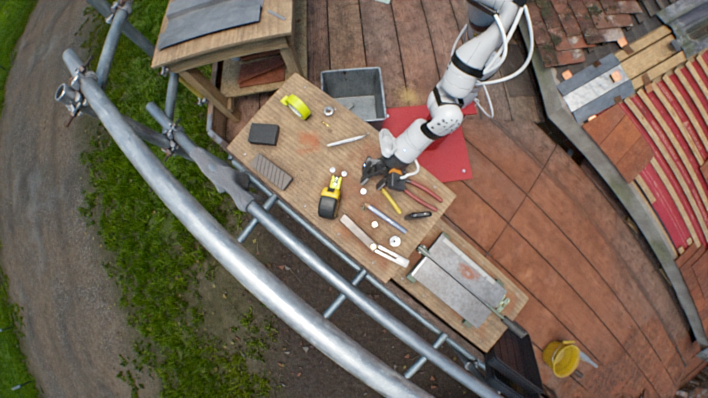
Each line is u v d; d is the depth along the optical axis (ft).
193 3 2.758
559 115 4.381
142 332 13.148
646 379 4.714
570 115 4.149
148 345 13.081
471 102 3.360
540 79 4.623
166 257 13.530
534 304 5.079
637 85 3.125
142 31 14.405
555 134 5.777
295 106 2.753
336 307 5.321
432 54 5.447
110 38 2.015
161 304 13.354
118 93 13.963
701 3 1.491
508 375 3.644
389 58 5.456
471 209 5.239
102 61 1.991
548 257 5.134
